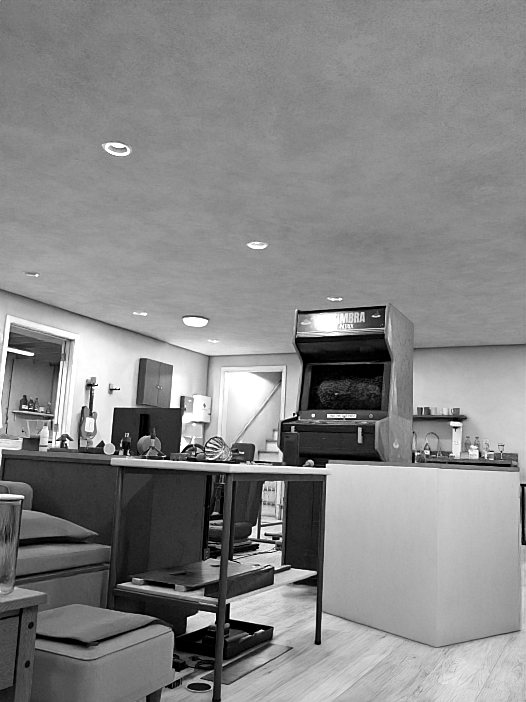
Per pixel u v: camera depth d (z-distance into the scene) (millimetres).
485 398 7981
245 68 2643
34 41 2522
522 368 7844
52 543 2250
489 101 2784
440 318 6792
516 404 7802
